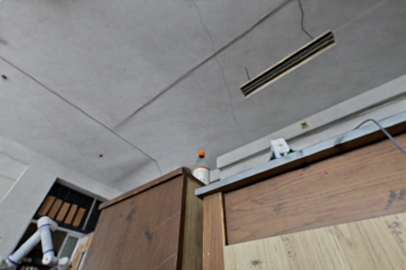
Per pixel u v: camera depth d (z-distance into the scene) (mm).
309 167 457
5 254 3797
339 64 3152
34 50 3079
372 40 2885
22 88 3587
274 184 488
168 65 3218
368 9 2608
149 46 3001
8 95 3705
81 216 5211
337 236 340
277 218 438
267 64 3174
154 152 4856
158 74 3337
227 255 439
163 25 2785
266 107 3798
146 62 3187
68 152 4920
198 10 2644
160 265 515
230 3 2580
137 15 2700
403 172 350
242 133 4323
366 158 396
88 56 3130
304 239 366
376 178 368
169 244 536
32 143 4693
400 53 3014
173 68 3254
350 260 313
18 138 4573
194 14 2679
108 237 739
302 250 359
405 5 2566
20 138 4572
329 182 413
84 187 5503
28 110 3959
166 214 612
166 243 545
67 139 4569
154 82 3450
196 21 2741
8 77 3431
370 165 386
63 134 4449
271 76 2678
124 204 801
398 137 383
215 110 3876
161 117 4032
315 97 3611
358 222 333
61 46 3025
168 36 2891
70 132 4398
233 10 2637
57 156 5047
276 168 479
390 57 3060
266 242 404
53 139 4577
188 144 4618
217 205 541
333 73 3264
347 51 3002
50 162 5073
